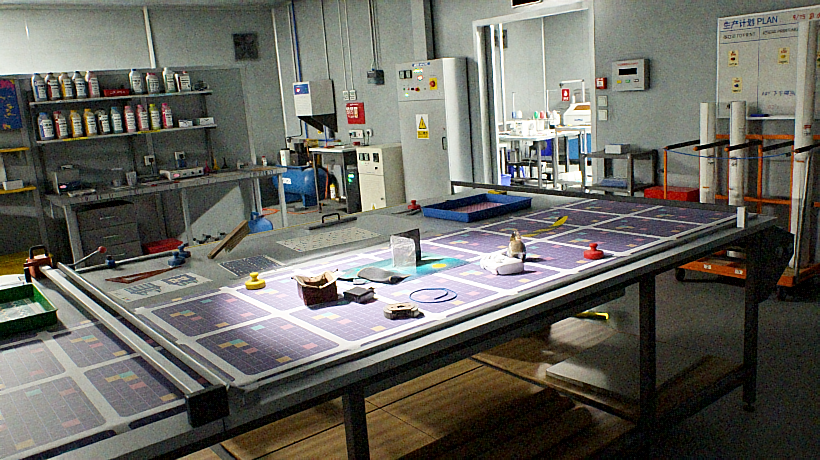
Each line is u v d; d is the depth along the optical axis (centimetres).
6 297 253.6
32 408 159.5
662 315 437.6
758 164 484.6
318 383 161.0
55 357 191.8
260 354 182.0
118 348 195.1
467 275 241.4
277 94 1035.3
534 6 628.5
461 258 265.5
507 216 340.2
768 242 299.6
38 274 285.9
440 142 716.4
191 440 143.2
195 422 143.6
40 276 286.6
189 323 212.5
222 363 177.9
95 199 557.4
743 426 297.0
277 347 186.2
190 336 200.5
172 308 229.6
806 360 356.6
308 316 210.2
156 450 138.9
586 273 228.2
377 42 827.0
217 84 681.0
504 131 1029.7
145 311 228.6
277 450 264.1
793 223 457.9
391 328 194.0
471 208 365.6
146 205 652.7
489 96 712.3
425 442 260.3
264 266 277.2
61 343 203.2
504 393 295.9
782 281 439.2
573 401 283.8
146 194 586.9
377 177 779.0
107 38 882.3
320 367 168.4
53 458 135.5
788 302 443.2
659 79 543.3
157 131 625.8
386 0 798.4
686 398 280.3
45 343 204.3
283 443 267.9
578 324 370.6
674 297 469.9
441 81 697.6
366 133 881.1
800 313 422.6
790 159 476.1
